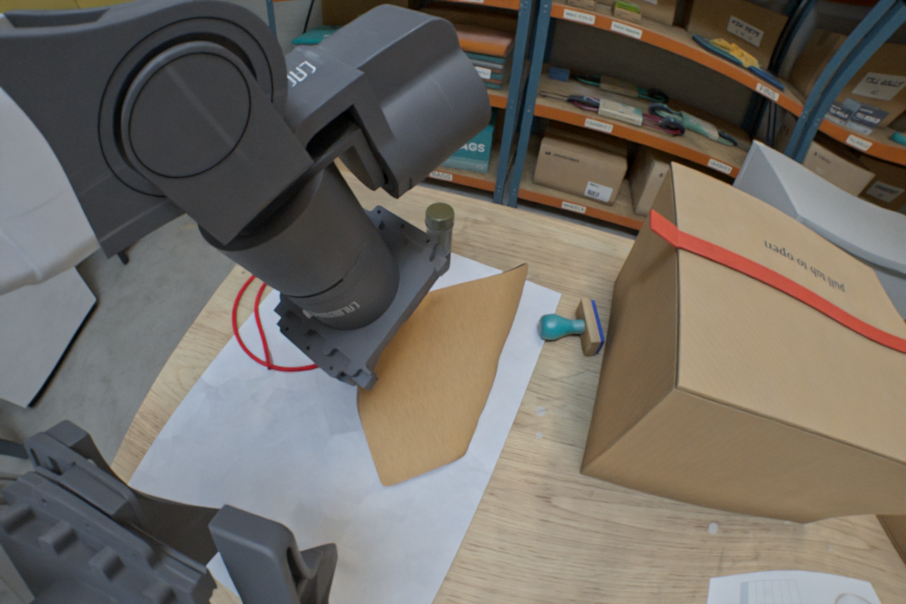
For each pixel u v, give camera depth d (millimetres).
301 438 341
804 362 207
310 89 120
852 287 260
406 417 332
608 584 273
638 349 292
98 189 72
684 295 236
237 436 336
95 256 1524
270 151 98
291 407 358
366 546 289
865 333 221
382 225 248
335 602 258
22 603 214
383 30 128
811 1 948
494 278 371
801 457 200
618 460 288
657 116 1416
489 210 543
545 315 409
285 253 138
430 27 127
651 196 1538
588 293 462
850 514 232
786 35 1080
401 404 337
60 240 69
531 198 1696
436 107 145
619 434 267
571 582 276
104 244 82
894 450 163
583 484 329
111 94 61
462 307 362
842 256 287
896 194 1191
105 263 1498
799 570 252
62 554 66
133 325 1309
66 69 51
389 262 212
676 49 1035
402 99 140
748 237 280
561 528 305
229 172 94
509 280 384
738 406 190
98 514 68
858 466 181
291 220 129
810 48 1024
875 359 209
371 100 125
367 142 145
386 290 214
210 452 323
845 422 176
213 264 1516
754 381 198
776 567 257
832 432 173
